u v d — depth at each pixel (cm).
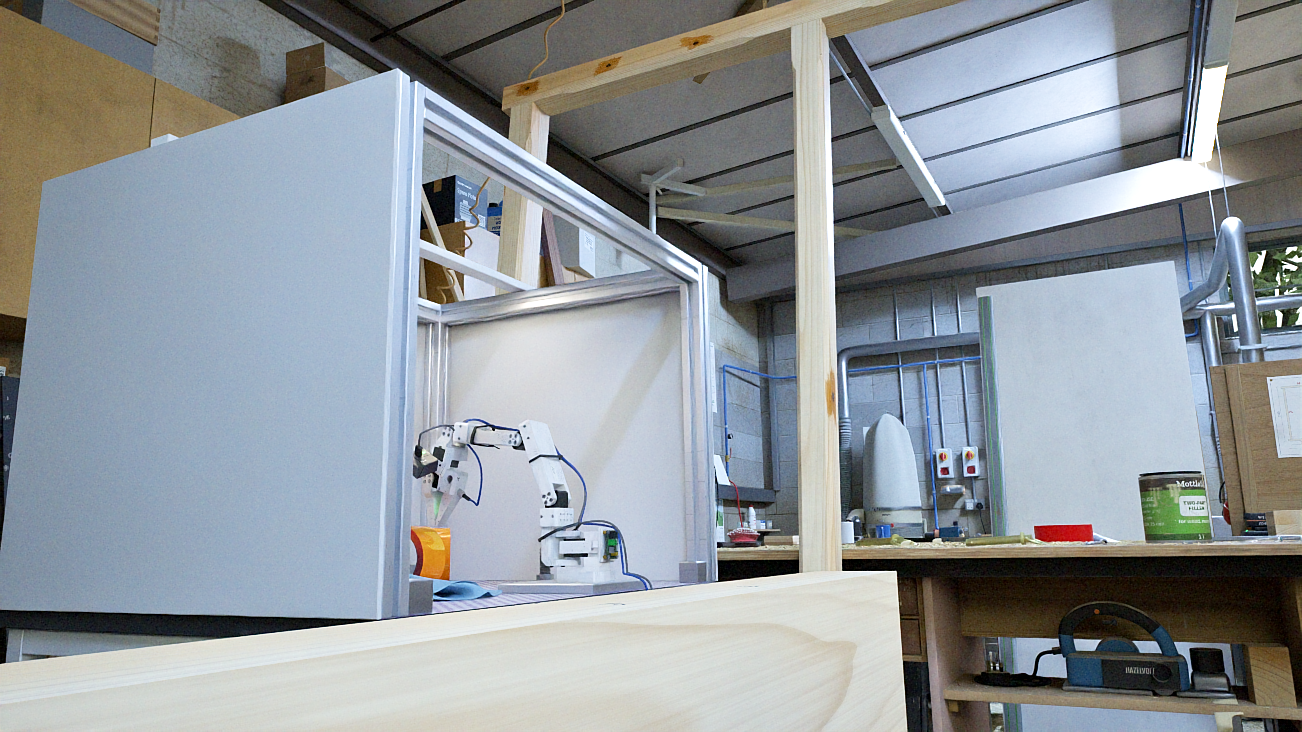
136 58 284.3
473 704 17.8
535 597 123.4
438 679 17.0
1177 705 164.8
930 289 756.7
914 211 724.2
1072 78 537.5
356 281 98.6
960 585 209.1
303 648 16.0
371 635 18.2
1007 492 369.3
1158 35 499.3
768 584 36.4
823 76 198.6
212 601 100.6
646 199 637.4
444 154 457.7
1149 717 322.3
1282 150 581.5
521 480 187.5
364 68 413.6
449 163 460.5
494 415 193.2
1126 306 371.5
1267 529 319.7
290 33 377.3
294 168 106.1
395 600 93.0
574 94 233.3
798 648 34.3
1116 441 356.7
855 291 788.8
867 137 589.8
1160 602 190.3
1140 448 351.9
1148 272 371.9
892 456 703.1
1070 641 182.5
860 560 190.9
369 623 21.1
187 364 109.1
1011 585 204.1
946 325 747.9
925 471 737.2
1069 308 381.9
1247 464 336.0
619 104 521.8
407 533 94.9
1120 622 193.1
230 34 350.7
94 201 123.3
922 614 187.7
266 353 103.1
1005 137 605.1
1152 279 370.3
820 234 187.4
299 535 96.3
